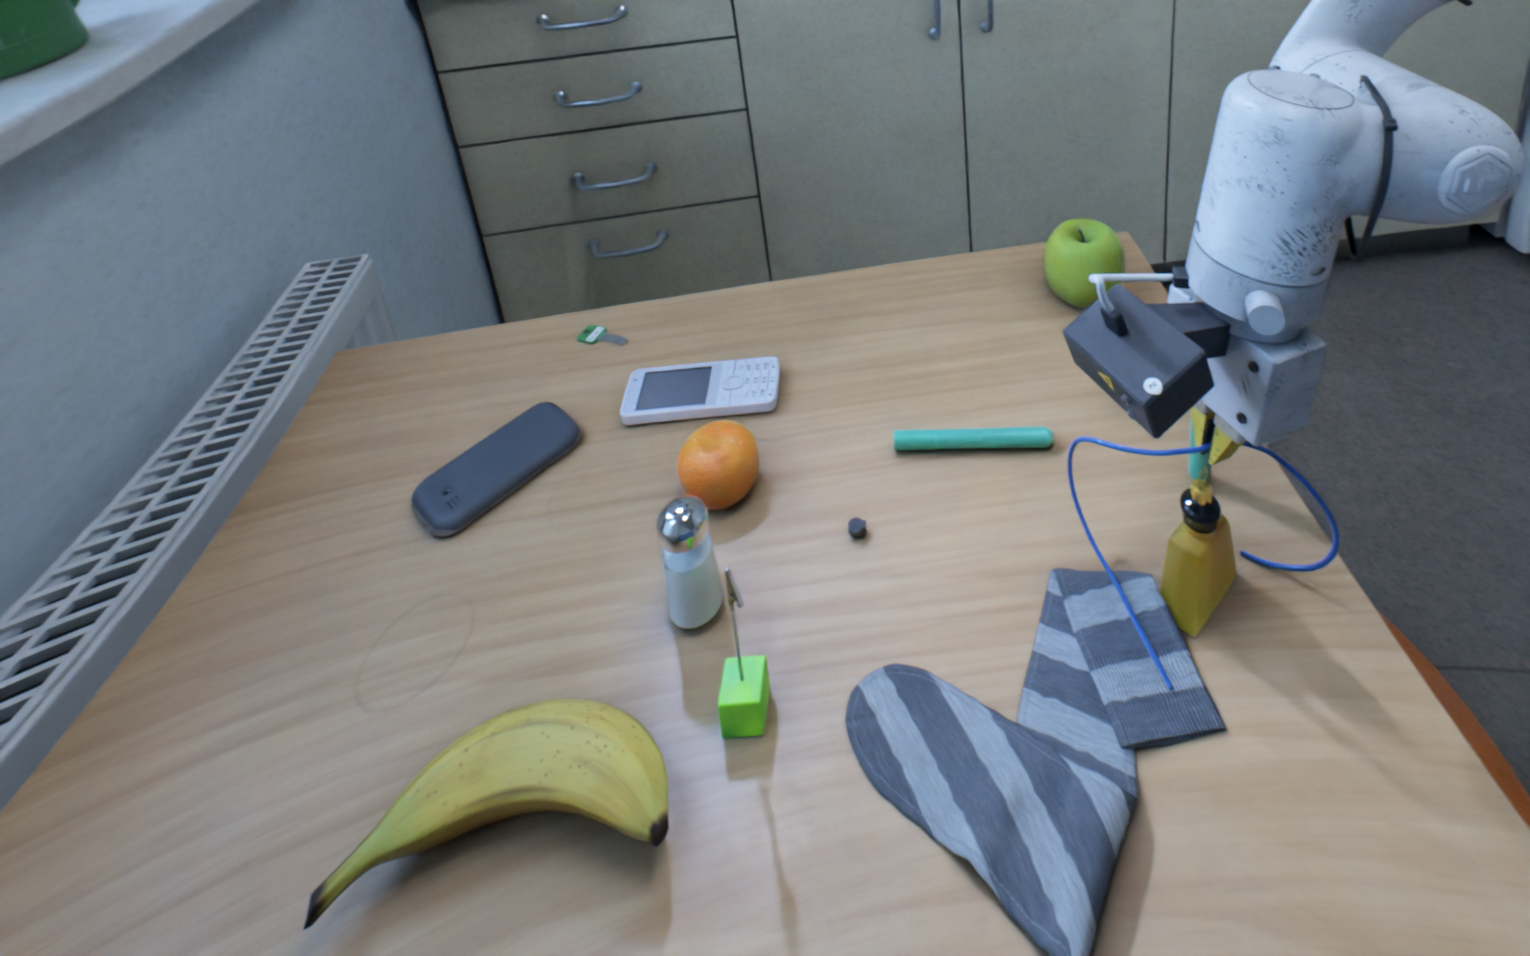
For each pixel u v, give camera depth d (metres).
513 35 1.621
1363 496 1.585
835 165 1.793
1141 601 0.645
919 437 0.771
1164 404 0.511
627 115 1.701
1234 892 0.543
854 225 1.847
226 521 0.794
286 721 0.660
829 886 0.547
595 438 0.818
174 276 0.973
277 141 1.156
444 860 0.585
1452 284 2.021
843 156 1.788
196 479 0.873
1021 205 1.879
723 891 0.551
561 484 0.779
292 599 0.726
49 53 0.871
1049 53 1.763
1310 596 0.657
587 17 1.625
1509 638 1.417
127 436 0.919
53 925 0.621
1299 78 0.549
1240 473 0.740
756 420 0.820
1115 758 0.580
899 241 1.874
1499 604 1.452
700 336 0.922
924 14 1.702
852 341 0.898
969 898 0.540
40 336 0.844
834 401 0.832
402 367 0.921
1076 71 1.784
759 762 0.592
